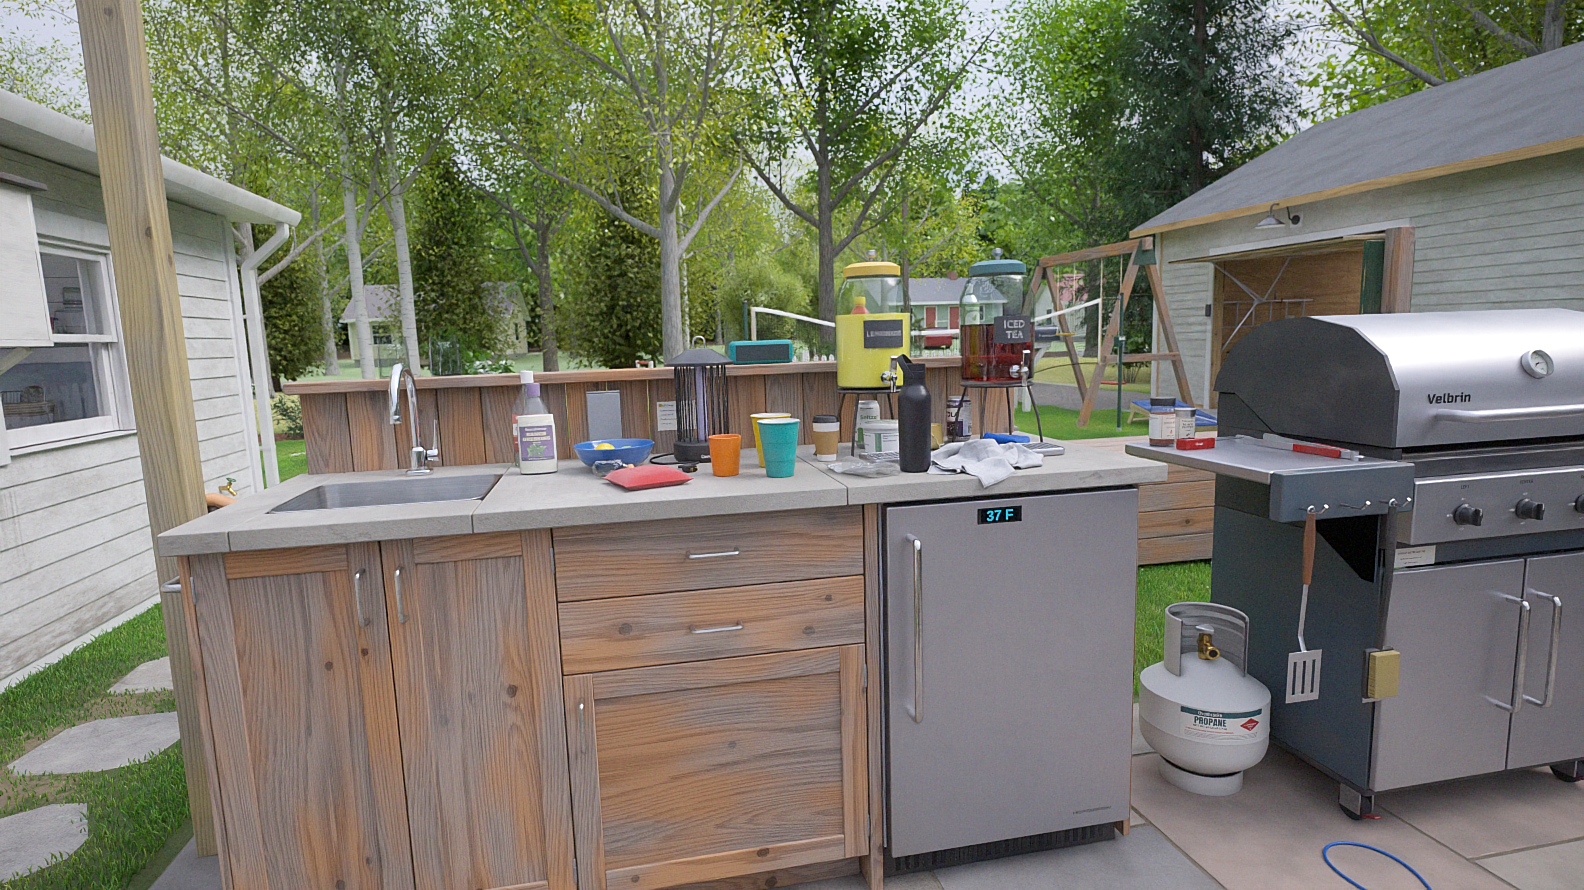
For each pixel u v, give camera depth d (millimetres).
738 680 1664
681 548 1604
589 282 23129
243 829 1508
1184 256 11858
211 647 1457
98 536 3626
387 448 2036
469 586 1540
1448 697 1893
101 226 3761
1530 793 2077
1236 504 2256
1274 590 2142
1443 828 1947
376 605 1504
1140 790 2147
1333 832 1945
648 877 1680
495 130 14300
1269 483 1715
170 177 3803
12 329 2645
